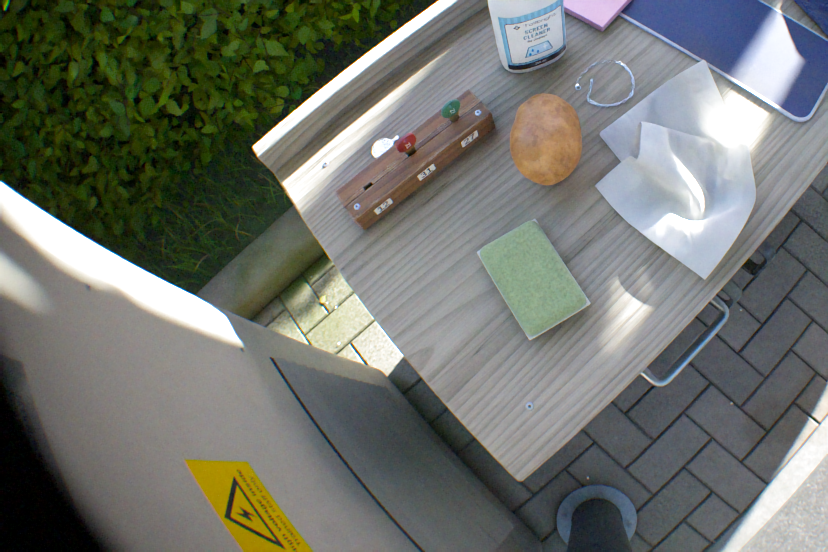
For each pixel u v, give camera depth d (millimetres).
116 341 326
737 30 705
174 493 256
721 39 698
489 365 517
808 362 1286
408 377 1285
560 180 583
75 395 228
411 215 594
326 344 1318
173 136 1304
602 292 553
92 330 300
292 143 614
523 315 518
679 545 1072
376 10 1592
